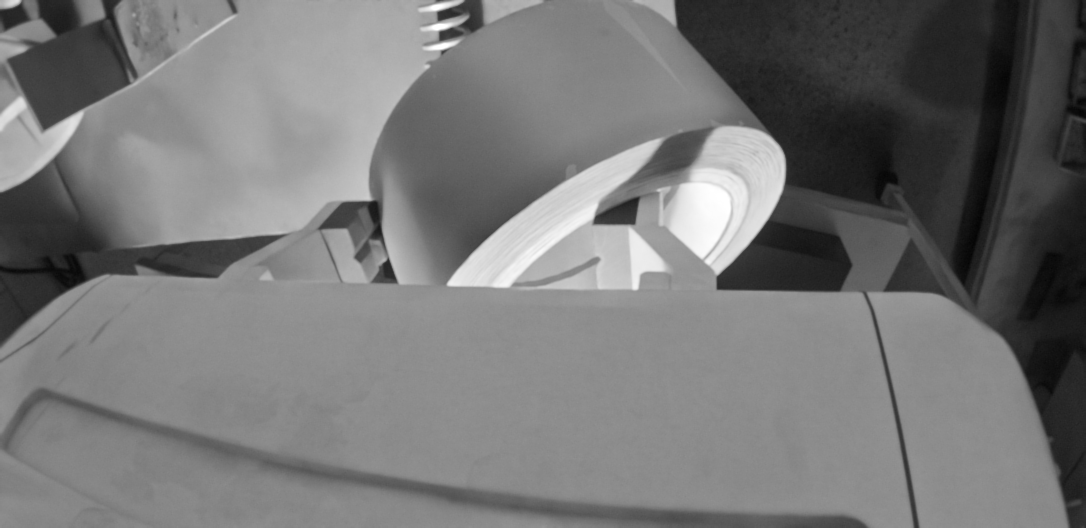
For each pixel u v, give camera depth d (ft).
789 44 3.360
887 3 3.045
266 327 0.295
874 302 0.242
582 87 0.371
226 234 1.226
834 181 3.833
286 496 0.213
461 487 0.200
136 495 0.217
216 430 0.237
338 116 0.994
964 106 3.275
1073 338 3.316
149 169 1.158
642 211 0.390
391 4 0.855
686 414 0.211
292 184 1.104
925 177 3.642
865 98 3.437
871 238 3.269
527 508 0.198
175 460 0.234
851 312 0.237
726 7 3.316
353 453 0.218
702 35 3.455
